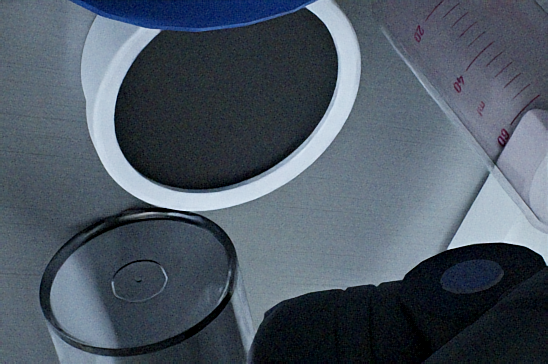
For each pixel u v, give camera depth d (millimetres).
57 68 349
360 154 408
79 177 374
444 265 192
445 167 426
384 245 437
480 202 433
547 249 433
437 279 189
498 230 425
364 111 398
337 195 415
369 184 418
